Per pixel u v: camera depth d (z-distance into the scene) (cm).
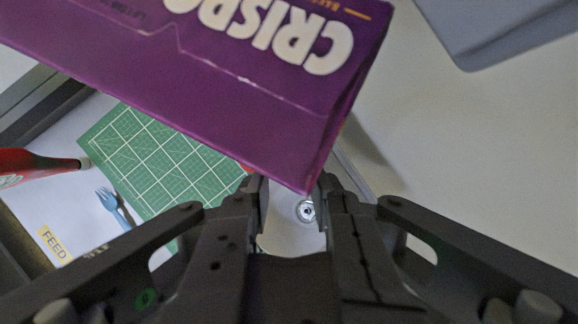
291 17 5.7
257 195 8.9
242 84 5.6
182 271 7.1
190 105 5.6
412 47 21.4
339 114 5.4
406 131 32.5
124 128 40.5
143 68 5.8
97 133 40.6
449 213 37.1
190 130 5.5
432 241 5.7
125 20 5.9
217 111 5.5
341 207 7.2
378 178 62.4
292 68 5.5
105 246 5.6
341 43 5.5
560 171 16.5
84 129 40.9
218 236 5.1
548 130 15.4
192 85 5.7
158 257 42.0
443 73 20.1
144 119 40.3
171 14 5.9
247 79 5.5
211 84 5.7
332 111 5.3
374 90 33.1
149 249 5.8
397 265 7.0
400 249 7.3
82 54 5.9
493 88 16.9
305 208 36.6
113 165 40.9
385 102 32.5
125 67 5.8
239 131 5.4
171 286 6.6
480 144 21.6
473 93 18.7
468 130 21.8
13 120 35.5
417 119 28.2
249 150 5.3
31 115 36.8
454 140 24.5
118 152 40.7
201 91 5.6
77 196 41.7
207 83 5.7
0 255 121.9
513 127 17.5
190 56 5.8
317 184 9.4
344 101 5.5
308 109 5.3
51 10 6.2
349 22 5.6
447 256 5.4
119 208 41.6
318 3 5.7
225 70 5.6
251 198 8.1
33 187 41.7
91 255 5.4
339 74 5.4
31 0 6.3
